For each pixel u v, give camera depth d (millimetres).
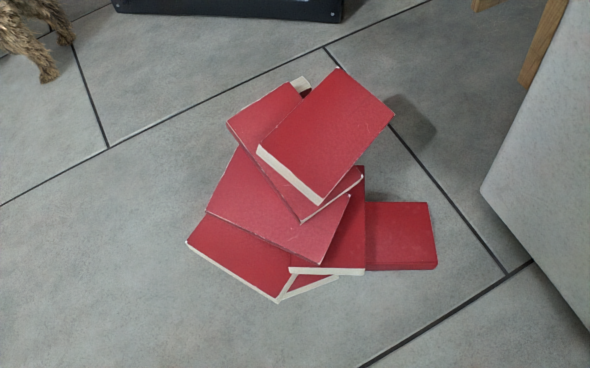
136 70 1003
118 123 937
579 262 566
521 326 677
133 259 791
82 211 846
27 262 807
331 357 686
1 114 989
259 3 984
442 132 853
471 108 873
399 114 881
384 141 855
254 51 994
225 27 1039
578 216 531
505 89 888
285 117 622
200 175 858
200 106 935
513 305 694
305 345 698
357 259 668
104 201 851
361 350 687
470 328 685
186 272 771
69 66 1036
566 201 540
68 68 1033
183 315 737
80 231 826
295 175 599
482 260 733
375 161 837
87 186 871
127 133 922
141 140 909
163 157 885
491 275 720
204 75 975
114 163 890
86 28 1094
